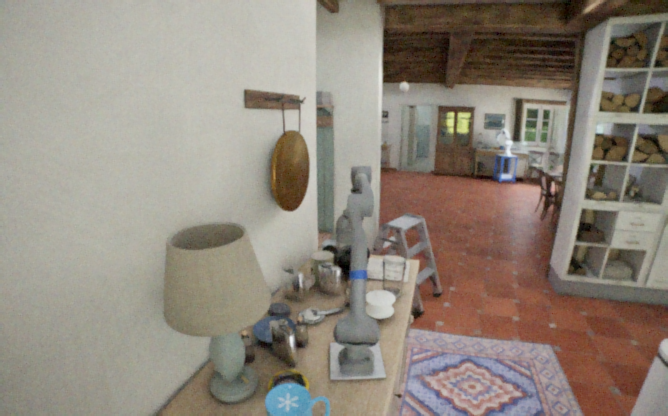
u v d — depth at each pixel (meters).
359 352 0.826
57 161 0.445
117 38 0.518
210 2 0.740
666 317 2.450
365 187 0.916
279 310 1.064
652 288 2.609
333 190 3.308
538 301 2.823
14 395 0.409
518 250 4.020
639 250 2.624
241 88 0.929
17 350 0.408
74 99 0.460
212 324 0.574
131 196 0.595
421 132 13.200
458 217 5.434
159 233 0.677
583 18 2.245
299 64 1.290
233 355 0.695
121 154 0.562
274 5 1.039
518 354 2.144
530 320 2.544
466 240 4.404
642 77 2.271
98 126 0.508
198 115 0.766
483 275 3.392
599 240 2.667
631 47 2.219
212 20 0.759
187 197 0.759
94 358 0.519
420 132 13.213
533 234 4.582
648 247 2.496
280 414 0.564
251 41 0.943
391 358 0.881
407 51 4.746
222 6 0.786
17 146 0.392
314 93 1.476
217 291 0.578
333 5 2.683
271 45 1.060
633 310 2.566
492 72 6.342
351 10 2.796
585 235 2.693
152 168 0.643
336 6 2.757
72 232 0.477
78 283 0.490
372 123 3.031
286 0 1.114
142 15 0.560
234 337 0.710
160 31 0.609
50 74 0.422
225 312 0.585
